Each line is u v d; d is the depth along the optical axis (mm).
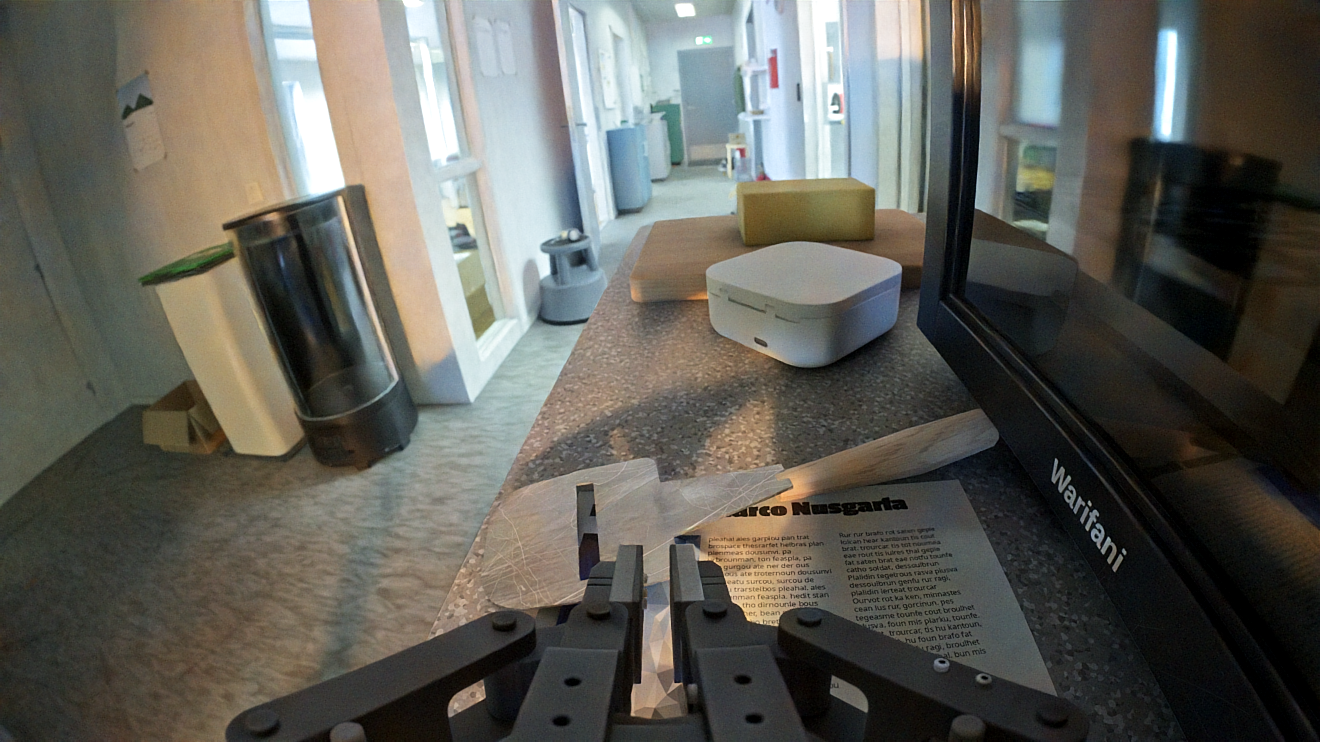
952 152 217
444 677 72
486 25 2255
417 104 1707
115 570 1221
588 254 2831
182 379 2300
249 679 942
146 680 876
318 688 63
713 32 8439
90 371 2167
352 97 1561
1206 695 69
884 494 201
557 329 2737
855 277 306
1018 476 196
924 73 1383
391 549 1374
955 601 149
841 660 78
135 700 814
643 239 618
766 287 303
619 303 431
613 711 65
